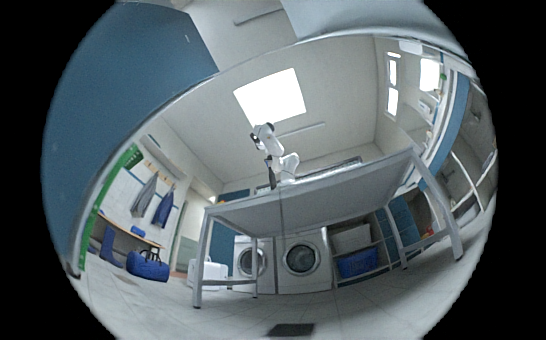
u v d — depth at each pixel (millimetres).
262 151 2866
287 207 957
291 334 254
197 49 798
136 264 636
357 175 647
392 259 867
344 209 1072
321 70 1646
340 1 190
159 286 640
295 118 2307
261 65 1615
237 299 887
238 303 752
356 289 710
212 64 1057
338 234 1468
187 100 1907
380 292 419
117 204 994
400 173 696
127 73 258
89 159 152
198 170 2836
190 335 162
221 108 2103
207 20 973
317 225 1272
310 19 501
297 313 504
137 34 212
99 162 191
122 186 1134
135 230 1062
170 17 385
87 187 138
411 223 970
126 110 293
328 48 1361
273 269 1373
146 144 1595
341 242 1400
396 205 1210
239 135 2543
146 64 348
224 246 2269
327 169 1703
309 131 2434
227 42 1302
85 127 127
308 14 471
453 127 334
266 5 890
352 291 695
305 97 2007
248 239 1757
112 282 202
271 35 1268
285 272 1288
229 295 1025
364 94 1858
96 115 165
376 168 613
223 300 788
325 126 2422
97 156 183
